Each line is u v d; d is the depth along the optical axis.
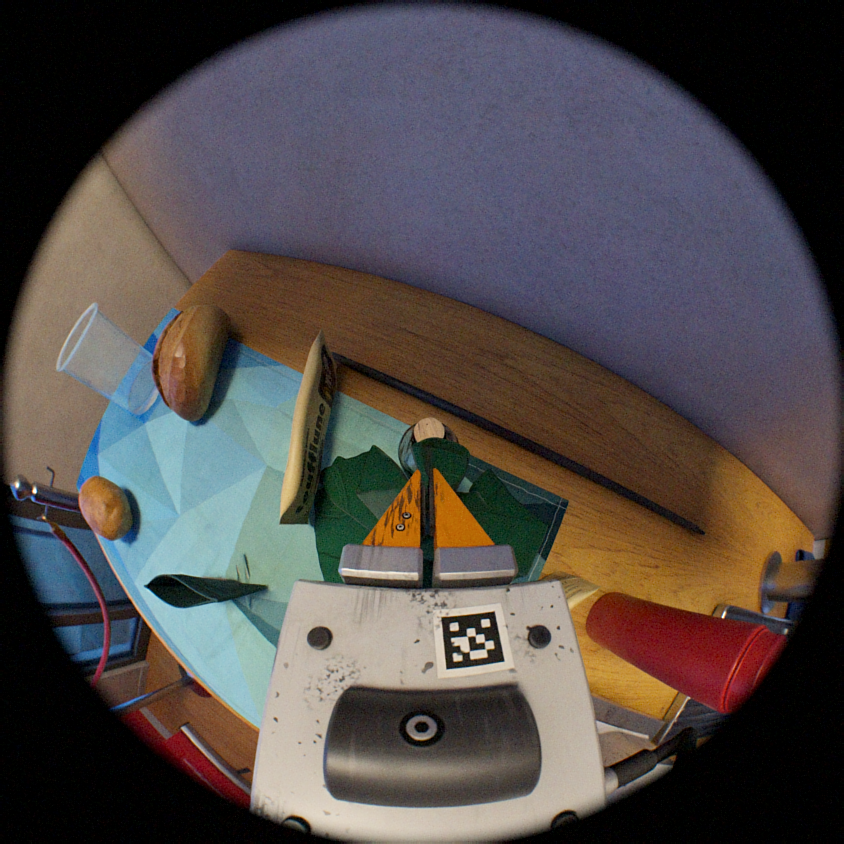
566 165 0.118
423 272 0.286
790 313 0.071
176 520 0.211
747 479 0.208
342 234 0.275
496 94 0.088
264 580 0.195
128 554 0.189
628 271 0.163
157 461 0.234
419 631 0.055
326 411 0.223
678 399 0.234
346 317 0.294
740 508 0.196
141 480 0.225
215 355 0.235
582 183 0.124
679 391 0.224
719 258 0.098
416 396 0.250
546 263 0.204
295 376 0.267
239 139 0.157
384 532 0.090
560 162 0.118
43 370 0.233
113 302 0.400
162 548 0.198
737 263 0.088
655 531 0.202
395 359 0.271
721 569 0.173
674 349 0.191
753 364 0.131
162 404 0.262
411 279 0.304
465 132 0.125
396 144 0.151
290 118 0.134
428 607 0.060
